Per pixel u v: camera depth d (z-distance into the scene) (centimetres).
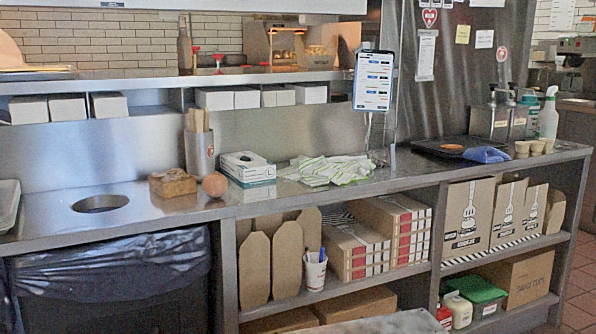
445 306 195.5
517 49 221.7
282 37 461.5
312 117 179.6
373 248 164.4
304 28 414.1
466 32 204.8
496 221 191.5
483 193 182.3
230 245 135.6
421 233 173.2
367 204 179.1
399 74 193.4
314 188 147.5
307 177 152.8
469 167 172.3
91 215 124.8
